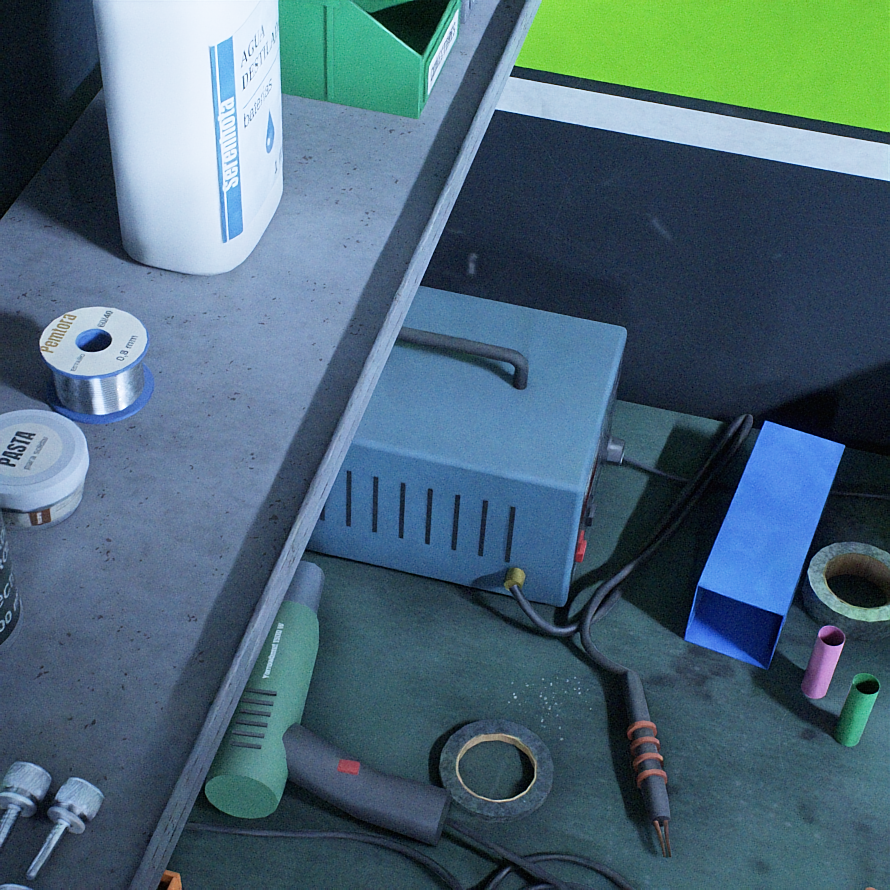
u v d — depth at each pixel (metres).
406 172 0.968
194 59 0.789
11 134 0.956
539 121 1.403
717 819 1.238
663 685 1.326
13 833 0.637
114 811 0.646
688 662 1.344
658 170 1.406
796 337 1.492
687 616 1.380
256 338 0.854
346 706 1.295
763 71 1.317
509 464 1.280
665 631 1.367
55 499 0.733
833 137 1.342
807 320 1.476
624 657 1.345
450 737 1.269
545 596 1.362
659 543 1.421
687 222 1.436
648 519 1.458
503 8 1.110
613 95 1.367
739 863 1.212
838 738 1.292
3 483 0.726
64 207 0.926
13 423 0.754
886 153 1.340
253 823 1.215
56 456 0.740
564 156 1.421
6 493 0.723
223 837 1.206
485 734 1.273
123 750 0.667
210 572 0.737
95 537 0.749
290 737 1.214
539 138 1.415
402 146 0.987
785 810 1.247
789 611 1.389
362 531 1.364
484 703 1.304
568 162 1.424
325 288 0.886
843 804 1.253
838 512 1.477
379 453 1.293
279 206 0.937
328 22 0.975
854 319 1.462
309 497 0.757
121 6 0.777
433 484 1.302
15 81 0.947
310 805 1.229
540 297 1.536
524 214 1.475
